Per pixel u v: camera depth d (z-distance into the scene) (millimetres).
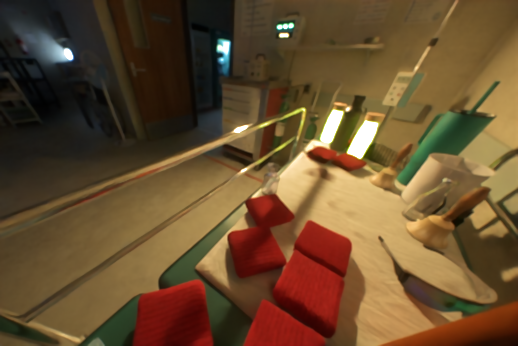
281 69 1923
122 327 251
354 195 543
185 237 1301
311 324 245
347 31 1459
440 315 281
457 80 1222
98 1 1880
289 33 1557
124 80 2360
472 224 603
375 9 1309
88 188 209
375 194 552
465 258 377
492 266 478
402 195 528
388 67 1404
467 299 259
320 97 1786
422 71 1303
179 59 2632
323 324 237
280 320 241
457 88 1238
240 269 298
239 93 1790
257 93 1662
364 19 1367
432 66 1263
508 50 912
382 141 1647
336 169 679
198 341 217
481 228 564
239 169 2181
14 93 2919
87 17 2081
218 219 1466
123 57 2249
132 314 265
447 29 1155
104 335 243
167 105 2784
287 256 358
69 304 919
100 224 1369
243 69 2209
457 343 157
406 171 585
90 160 2208
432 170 442
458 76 1212
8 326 198
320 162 719
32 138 2705
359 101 694
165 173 2029
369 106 1572
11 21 4870
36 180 1810
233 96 1855
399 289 313
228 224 425
